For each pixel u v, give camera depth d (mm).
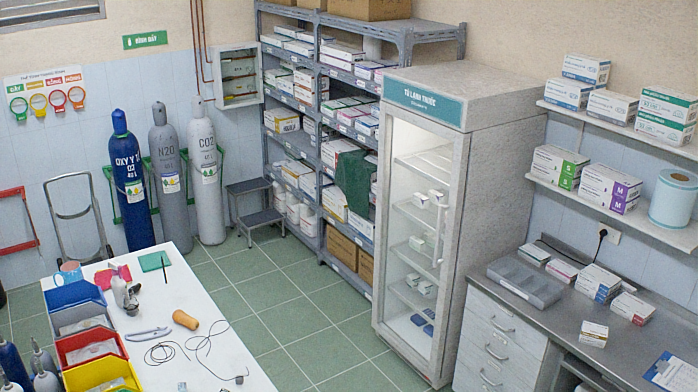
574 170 2271
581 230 2619
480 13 2814
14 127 3411
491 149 2420
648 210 2165
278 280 4013
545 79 2579
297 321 3591
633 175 2300
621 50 2195
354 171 3417
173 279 2479
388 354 3312
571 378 2607
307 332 3492
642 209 2173
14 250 3680
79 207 3903
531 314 2270
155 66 3836
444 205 2456
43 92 3436
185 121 4143
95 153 3823
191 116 4156
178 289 2410
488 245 2710
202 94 4137
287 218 4590
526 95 2418
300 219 4359
